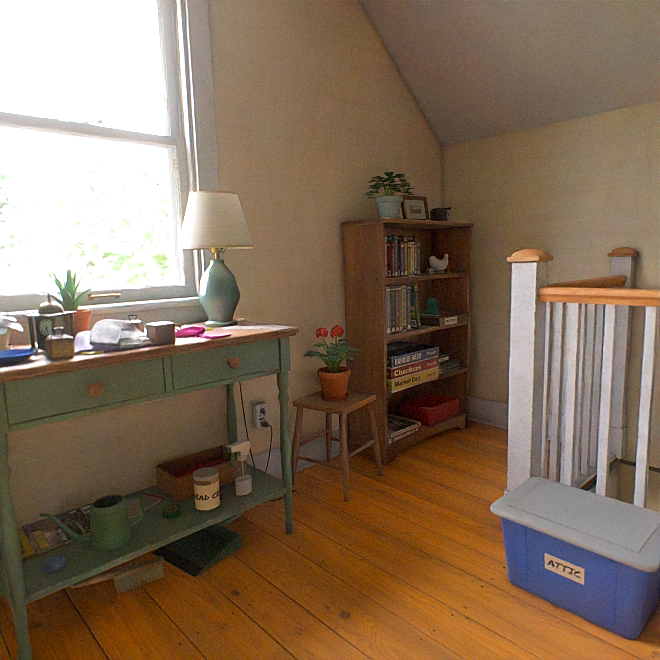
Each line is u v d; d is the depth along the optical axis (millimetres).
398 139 2814
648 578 1298
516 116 2671
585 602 1409
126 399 1430
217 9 2002
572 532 1406
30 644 1393
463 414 2997
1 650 1375
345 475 2149
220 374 1635
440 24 2430
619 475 2571
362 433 2615
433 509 2066
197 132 1969
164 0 1935
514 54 2387
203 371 1591
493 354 3013
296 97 2305
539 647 1328
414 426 2691
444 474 2393
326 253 2515
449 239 2955
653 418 2427
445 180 3113
